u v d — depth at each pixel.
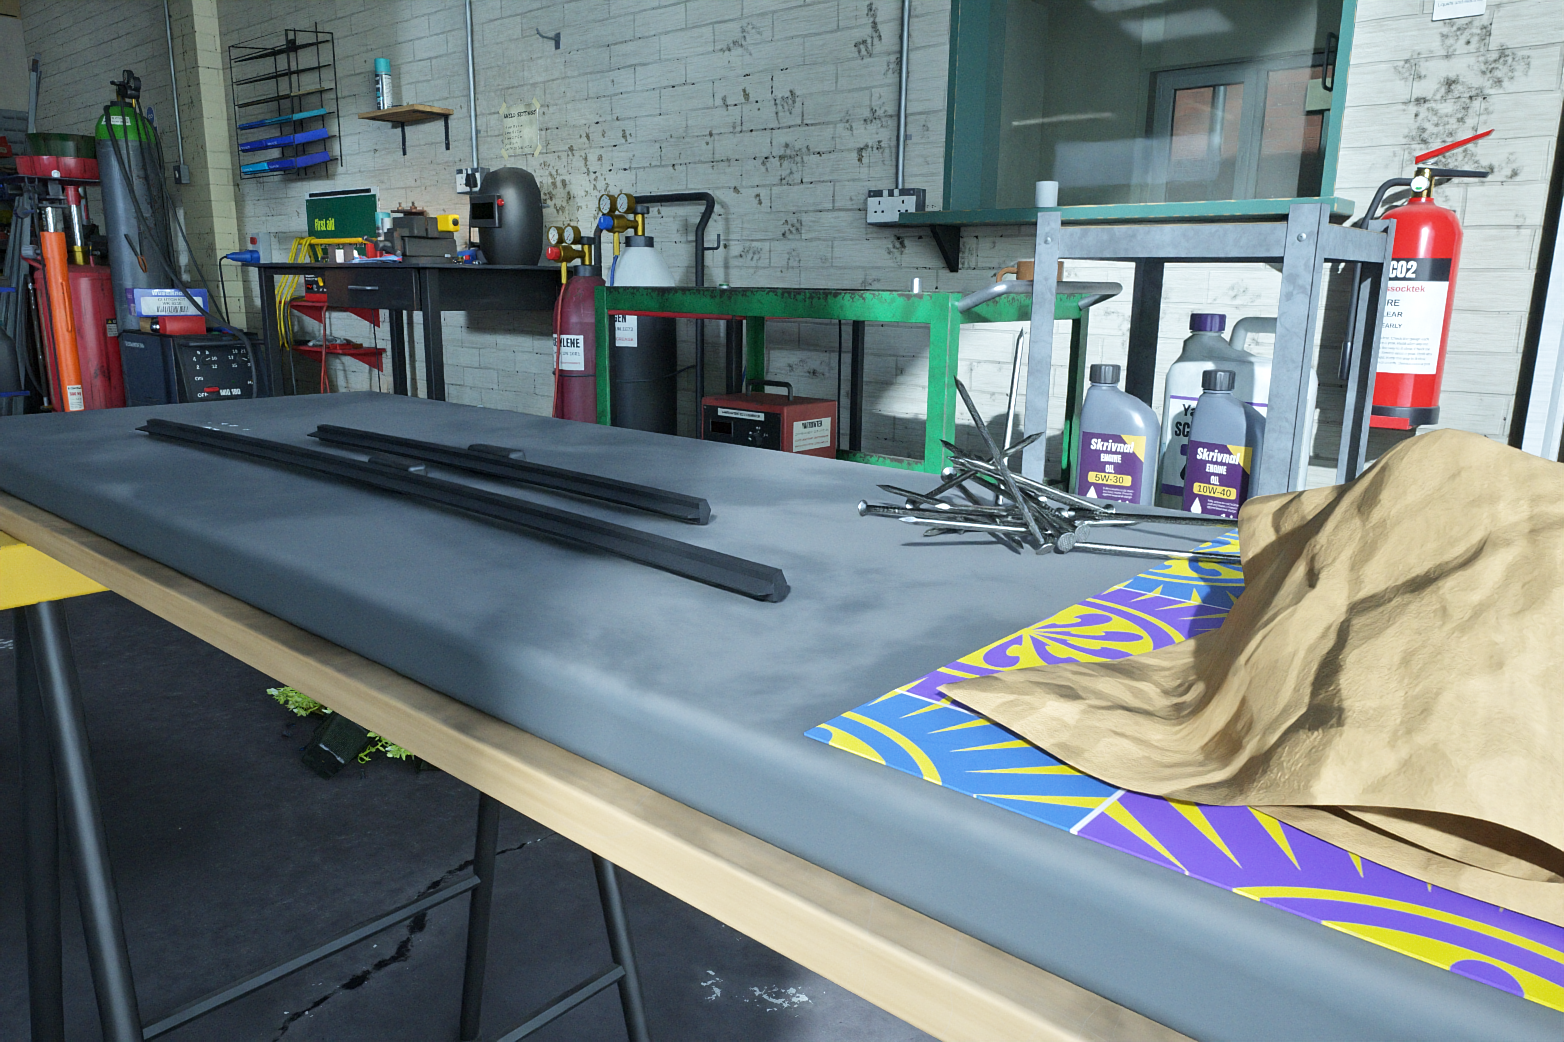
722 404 2.257
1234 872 0.216
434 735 0.364
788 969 1.382
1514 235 1.918
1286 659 0.241
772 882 0.268
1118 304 2.412
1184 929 0.207
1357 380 1.569
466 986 1.195
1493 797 0.187
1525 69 1.871
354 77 4.337
